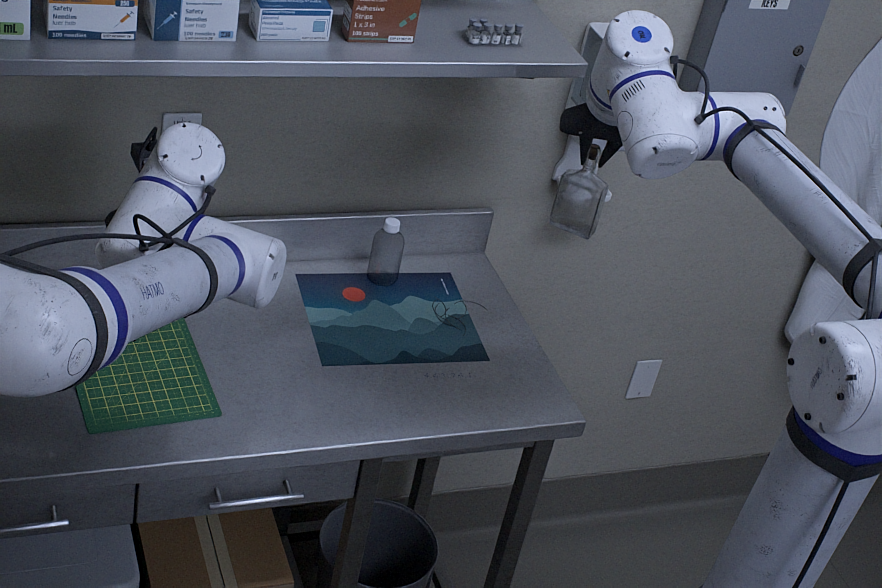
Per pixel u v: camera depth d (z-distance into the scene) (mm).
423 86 2487
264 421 2198
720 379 3275
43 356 1229
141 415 2153
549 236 2812
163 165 1845
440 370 2391
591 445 3262
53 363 1237
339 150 2510
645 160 1853
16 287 1244
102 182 2383
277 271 1827
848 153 2946
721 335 3180
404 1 2134
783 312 3205
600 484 3359
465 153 2611
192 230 1797
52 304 1247
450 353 2437
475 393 2355
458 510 3237
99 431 2106
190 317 2390
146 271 1487
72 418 2124
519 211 2744
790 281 3147
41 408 2130
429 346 2443
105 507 2140
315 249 2591
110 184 2391
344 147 2509
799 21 2599
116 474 2055
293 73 2067
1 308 1225
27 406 2128
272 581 2487
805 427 1474
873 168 2921
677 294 3046
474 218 2676
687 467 3436
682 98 1880
